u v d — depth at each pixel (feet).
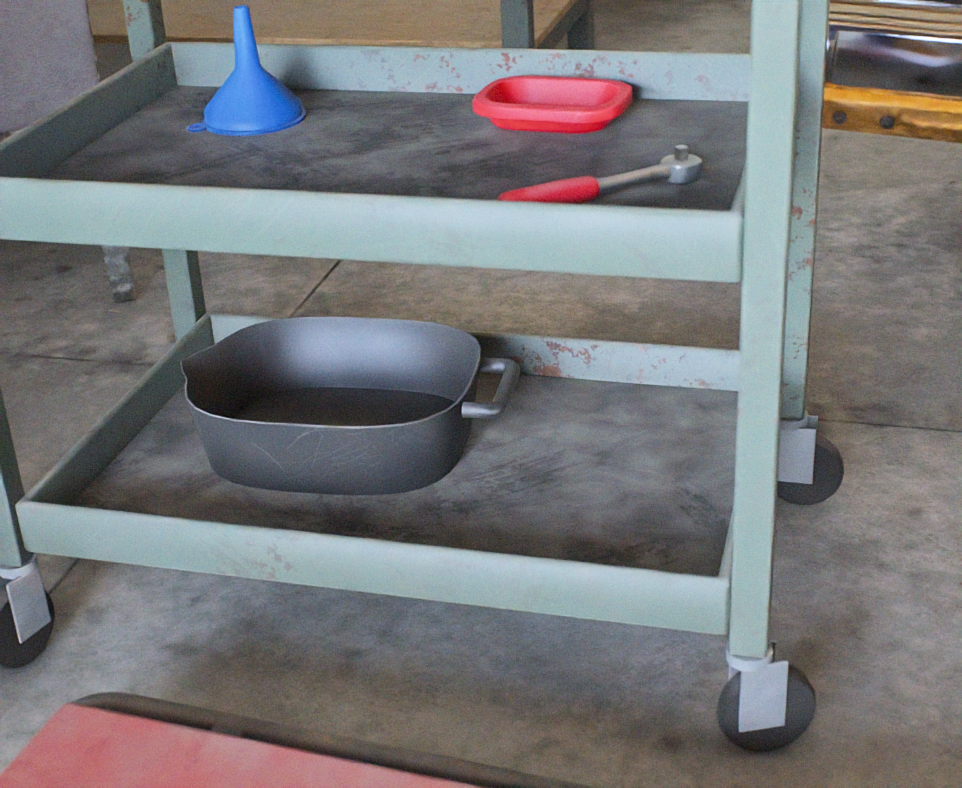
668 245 3.730
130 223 4.124
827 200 8.360
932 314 6.994
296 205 3.959
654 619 4.268
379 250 3.955
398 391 5.569
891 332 6.849
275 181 4.499
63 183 4.132
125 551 4.690
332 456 4.868
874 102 6.918
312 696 4.760
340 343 5.567
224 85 4.982
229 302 7.544
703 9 12.333
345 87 5.329
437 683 4.785
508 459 5.110
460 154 4.631
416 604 5.171
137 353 7.072
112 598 5.299
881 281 7.354
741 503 3.993
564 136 4.733
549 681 4.764
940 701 4.581
